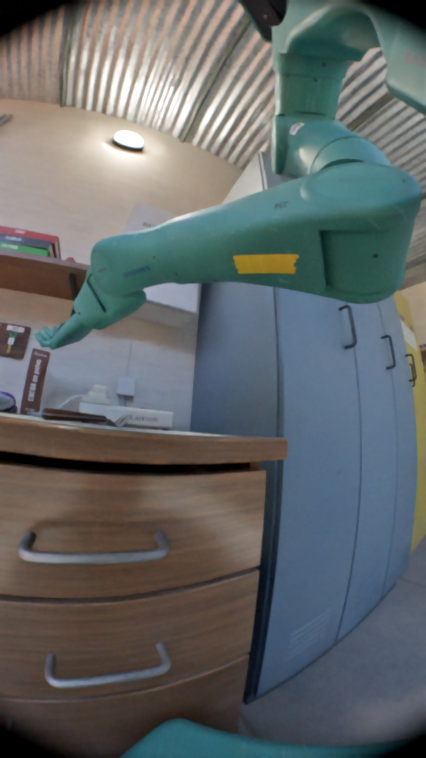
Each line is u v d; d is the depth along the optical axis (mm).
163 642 155
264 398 437
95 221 724
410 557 815
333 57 90
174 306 669
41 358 461
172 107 839
